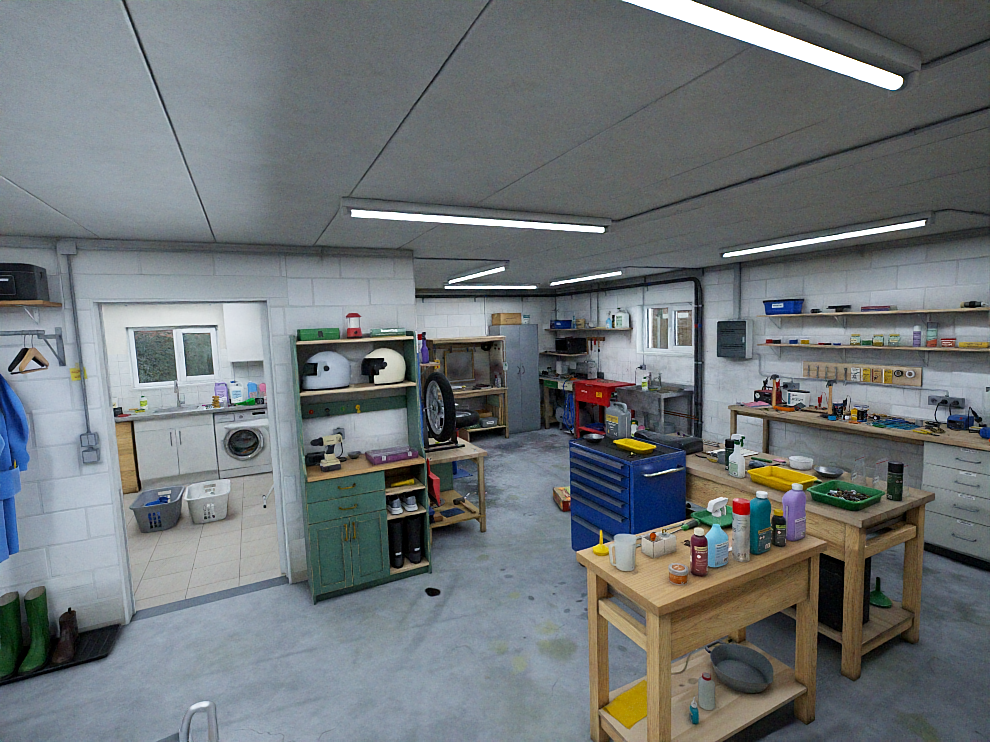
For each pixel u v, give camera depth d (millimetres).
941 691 2356
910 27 1038
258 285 3347
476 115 1398
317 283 3516
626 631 1901
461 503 4544
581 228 2804
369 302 3690
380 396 3774
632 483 3031
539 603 3213
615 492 3175
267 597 3403
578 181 2096
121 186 1938
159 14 909
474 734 2204
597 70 1170
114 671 2705
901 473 2524
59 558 2968
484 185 2105
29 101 1222
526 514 4712
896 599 3116
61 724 2346
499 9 930
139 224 2606
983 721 2177
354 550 3363
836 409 4284
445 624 3024
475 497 5225
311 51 1047
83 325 2942
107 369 3101
